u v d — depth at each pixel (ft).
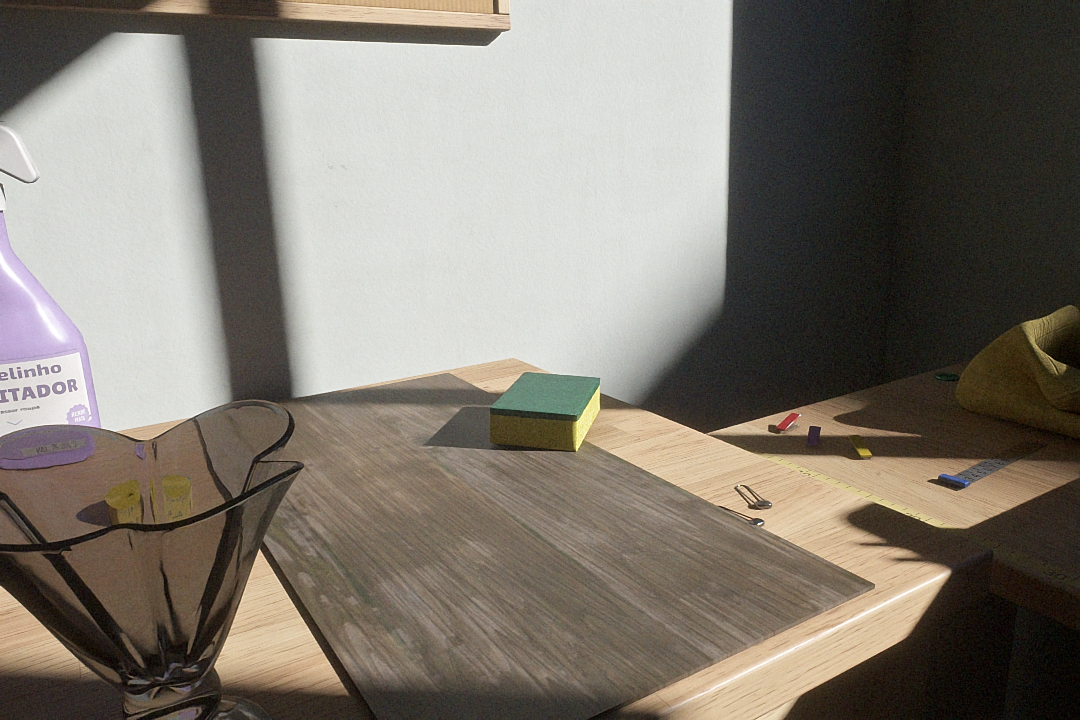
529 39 2.854
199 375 2.495
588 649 1.245
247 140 2.432
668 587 1.410
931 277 4.022
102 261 2.294
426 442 2.139
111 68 2.212
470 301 2.940
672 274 3.422
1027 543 1.803
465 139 2.803
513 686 1.165
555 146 2.997
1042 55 3.430
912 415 2.639
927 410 2.682
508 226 2.961
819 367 4.055
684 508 1.709
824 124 3.725
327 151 2.563
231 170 2.425
